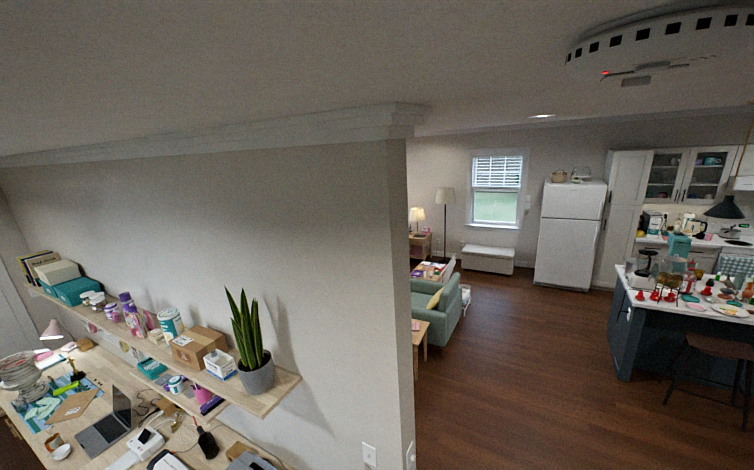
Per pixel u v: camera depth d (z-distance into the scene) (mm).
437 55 331
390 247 931
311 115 845
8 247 3076
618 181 4177
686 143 4168
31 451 2777
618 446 2447
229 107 611
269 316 1374
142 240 1781
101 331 2740
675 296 2828
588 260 4483
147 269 1874
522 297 4714
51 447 1889
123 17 187
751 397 2782
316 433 1490
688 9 230
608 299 4490
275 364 1478
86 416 2173
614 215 4318
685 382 2991
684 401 2792
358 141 847
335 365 1247
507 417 2764
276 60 304
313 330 1247
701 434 2492
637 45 246
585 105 1405
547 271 4812
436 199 5770
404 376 1148
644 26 239
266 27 219
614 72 297
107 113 570
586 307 4334
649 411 2721
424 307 3815
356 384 1219
